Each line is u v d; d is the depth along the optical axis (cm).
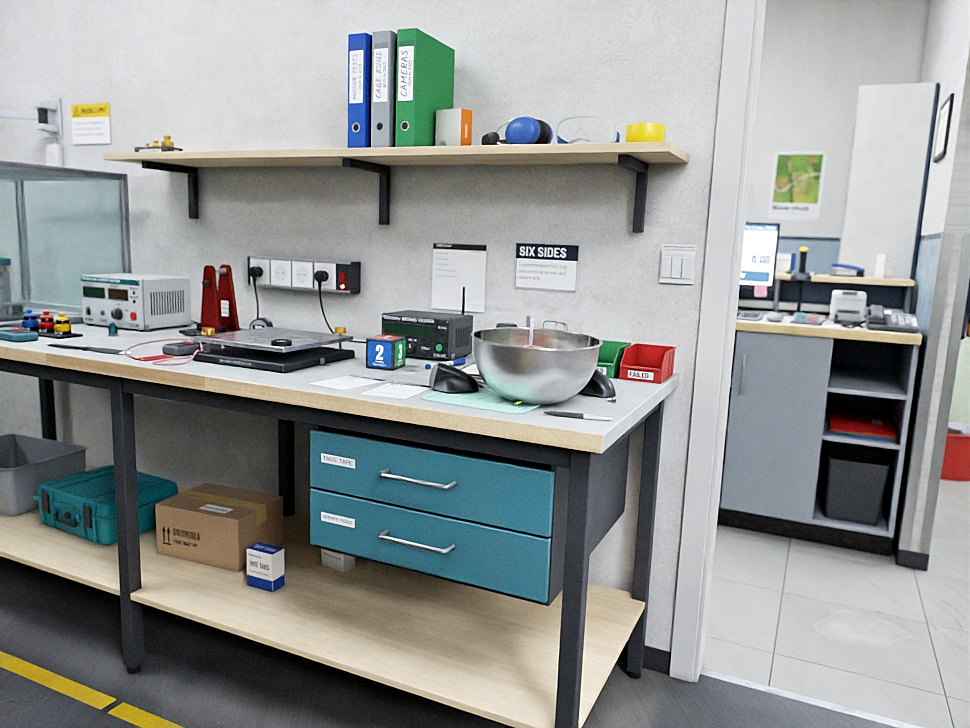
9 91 299.3
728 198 187.8
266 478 268.7
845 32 447.8
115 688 197.2
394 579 213.3
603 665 173.8
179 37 258.0
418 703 195.6
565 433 135.6
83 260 294.3
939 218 285.9
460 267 223.3
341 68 232.1
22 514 250.4
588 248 206.2
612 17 195.0
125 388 189.8
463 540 152.0
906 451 304.5
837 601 261.4
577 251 207.2
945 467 405.6
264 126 247.7
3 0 293.5
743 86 182.8
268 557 201.7
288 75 240.9
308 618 190.0
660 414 196.5
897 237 344.9
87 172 250.6
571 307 210.7
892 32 437.6
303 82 238.8
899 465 290.7
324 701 195.0
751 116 186.7
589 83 199.9
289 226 249.0
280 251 252.0
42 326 223.7
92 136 282.1
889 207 344.6
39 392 305.4
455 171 220.3
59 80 286.2
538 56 204.8
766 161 476.0
